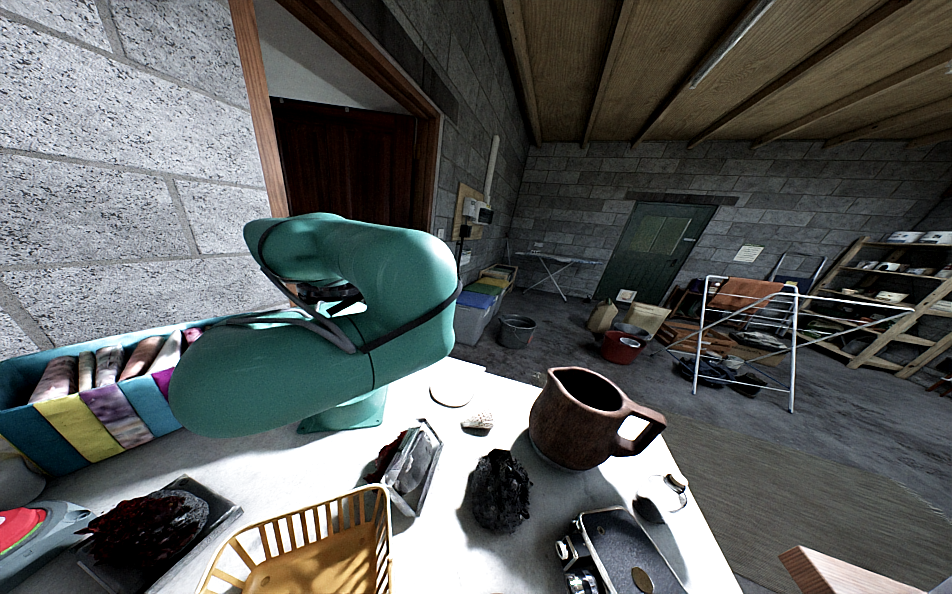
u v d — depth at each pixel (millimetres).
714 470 1080
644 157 2988
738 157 2710
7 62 314
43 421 253
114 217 426
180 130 464
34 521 216
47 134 351
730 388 1757
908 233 2287
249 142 564
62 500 261
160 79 426
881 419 1580
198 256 545
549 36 1532
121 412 294
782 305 3065
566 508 304
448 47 1120
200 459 316
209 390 107
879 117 2004
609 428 302
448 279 168
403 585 226
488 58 1505
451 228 1779
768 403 1625
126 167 422
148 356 352
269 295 715
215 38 469
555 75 1902
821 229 2697
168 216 484
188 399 106
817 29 1300
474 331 1901
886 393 1917
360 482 309
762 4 1081
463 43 1216
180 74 444
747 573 745
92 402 273
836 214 2616
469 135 1587
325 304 328
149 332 400
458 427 408
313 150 1293
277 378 118
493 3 1346
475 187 1970
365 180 1368
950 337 2016
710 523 871
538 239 3796
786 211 2739
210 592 179
